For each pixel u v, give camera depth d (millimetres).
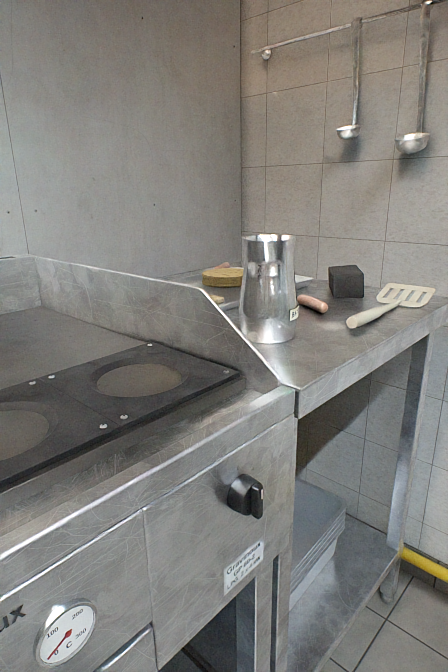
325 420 1448
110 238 1130
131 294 733
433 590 1312
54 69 944
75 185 1033
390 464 1323
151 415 493
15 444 447
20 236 967
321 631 988
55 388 557
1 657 322
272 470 550
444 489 1226
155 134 1162
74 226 1053
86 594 369
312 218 1295
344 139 1106
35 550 324
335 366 624
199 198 1321
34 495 396
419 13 985
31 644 339
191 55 1191
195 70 1211
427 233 1089
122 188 1125
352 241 1228
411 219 1106
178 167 1240
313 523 1213
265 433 520
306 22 1163
